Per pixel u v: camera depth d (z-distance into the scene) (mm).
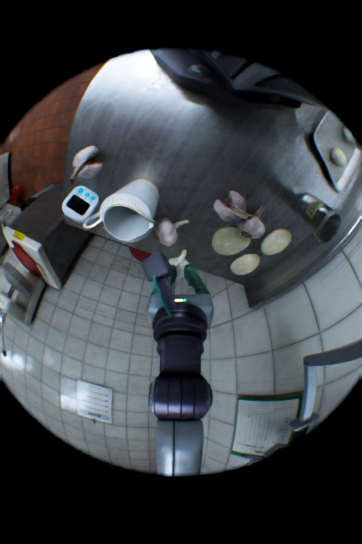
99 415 282
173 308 140
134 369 636
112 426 258
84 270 869
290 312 263
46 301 570
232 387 299
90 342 610
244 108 78
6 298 209
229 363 374
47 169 595
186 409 54
